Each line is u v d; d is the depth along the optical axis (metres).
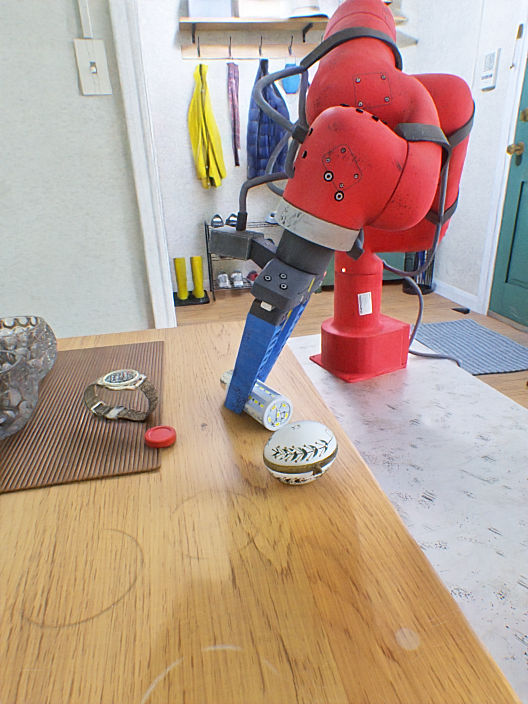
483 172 2.891
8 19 1.114
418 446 0.616
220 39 3.261
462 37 2.972
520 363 2.307
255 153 3.371
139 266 1.363
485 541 0.465
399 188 0.388
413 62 3.535
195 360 0.653
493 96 2.745
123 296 1.386
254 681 0.251
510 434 0.634
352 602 0.291
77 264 1.331
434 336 2.687
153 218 1.314
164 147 3.435
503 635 0.377
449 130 0.566
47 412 0.527
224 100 3.396
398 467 0.577
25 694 0.251
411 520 0.494
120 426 0.491
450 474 0.561
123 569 0.322
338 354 0.811
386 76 0.432
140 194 1.280
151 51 3.215
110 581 0.314
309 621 0.281
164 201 3.566
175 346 0.706
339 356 0.811
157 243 1.340
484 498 0.521
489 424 0.659
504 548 0.456
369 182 0.385
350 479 0.400
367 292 0.780
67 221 1.287
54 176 1.243
